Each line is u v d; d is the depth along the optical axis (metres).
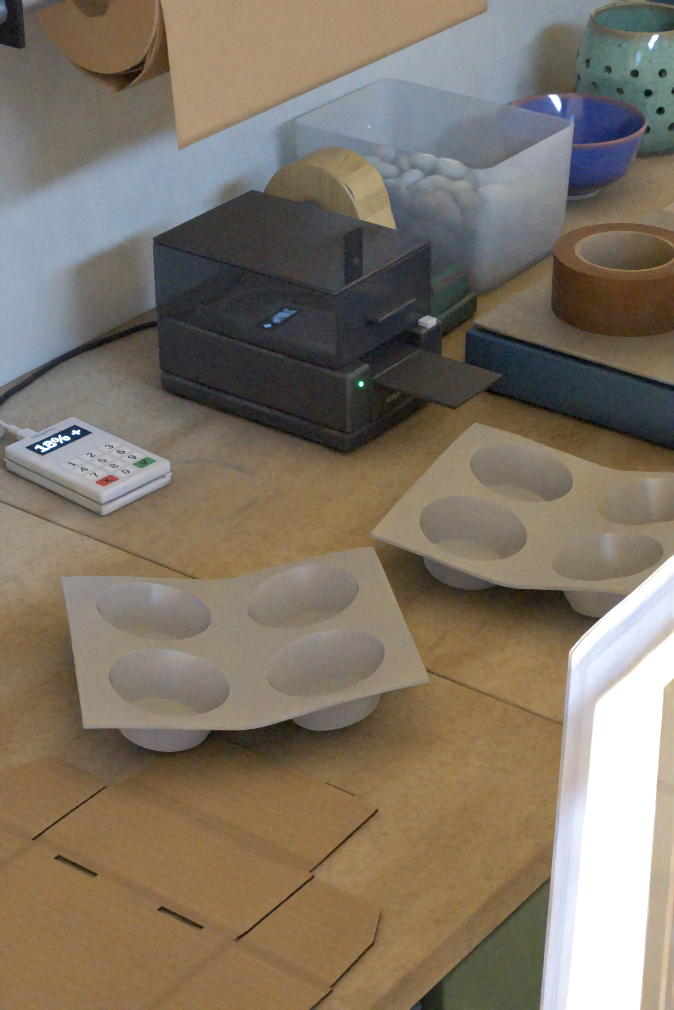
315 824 1.373
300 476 1.751
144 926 1.293
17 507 1.715
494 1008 1.379
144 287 2.009
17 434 1.786
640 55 2.272
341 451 1.785
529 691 1.498
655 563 1.580
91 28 1.655
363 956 1.274
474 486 1.650
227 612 1.528
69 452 1.744
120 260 1.972
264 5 1.695
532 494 1.709
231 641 1.495
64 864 1.342
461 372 1.776
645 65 2.274
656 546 1.580
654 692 0.659
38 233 1.878
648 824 0.686
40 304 1.905
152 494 1.728
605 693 0.630
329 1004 1.241
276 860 1.344
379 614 1.491
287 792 1.400
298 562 1.568
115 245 1.961
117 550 1.657
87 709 1.400
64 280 1.921
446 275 1.944
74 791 1.403
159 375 1.902
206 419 1.833
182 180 2.008
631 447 1.787
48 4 1.599
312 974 1.258
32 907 1.308
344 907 1.306
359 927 1.291
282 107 2.094
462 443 1.695
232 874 1.333
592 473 1.688
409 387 1.755
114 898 1.315
